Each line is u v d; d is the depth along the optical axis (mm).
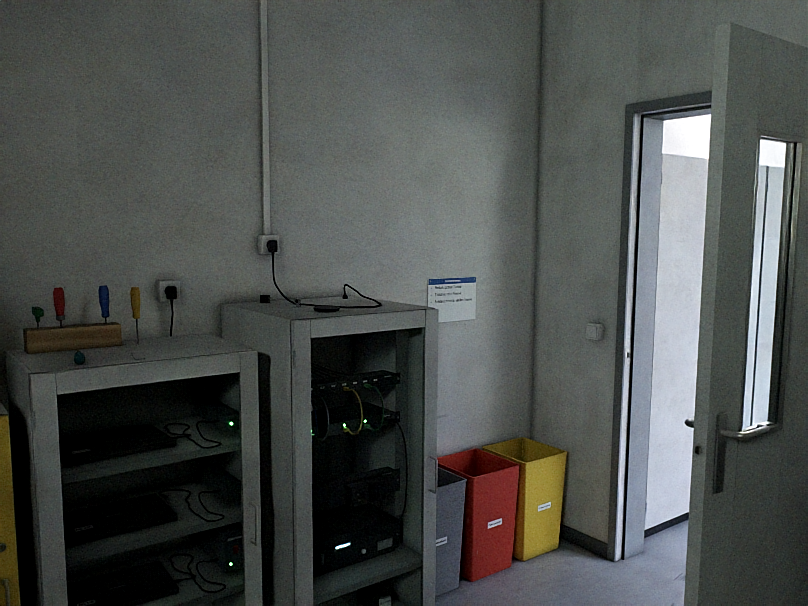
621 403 3278
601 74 3261
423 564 2609
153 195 2470
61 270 2316
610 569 3295
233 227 2658
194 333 2607
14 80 2184
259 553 2295
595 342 3389
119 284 2431
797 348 2101
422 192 3177
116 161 2386
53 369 1906
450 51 3195
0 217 2197
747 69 1789
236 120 2624
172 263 2533
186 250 2559
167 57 2453
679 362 3572
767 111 1867
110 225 2394
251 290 2726
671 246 3431
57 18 2238
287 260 2806
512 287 3580
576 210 3429
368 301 2757
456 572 3098
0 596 1847
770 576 2142
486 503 3155
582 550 3489
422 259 3215
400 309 2492
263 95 2662
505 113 3435
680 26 2930
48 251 2288
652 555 3439
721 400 1871
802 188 2023
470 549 3151
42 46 2221
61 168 2287
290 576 2316
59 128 2272
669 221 3401
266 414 2383
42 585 1909
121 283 2434
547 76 3521
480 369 3501
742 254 1862
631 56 3127
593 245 3361
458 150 3280
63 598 1942
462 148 3293
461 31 3222
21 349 2212
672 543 3572
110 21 2332
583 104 3354
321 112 2833
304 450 2255
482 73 3322
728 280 1833
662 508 3609
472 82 3290
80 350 2200
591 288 3387
